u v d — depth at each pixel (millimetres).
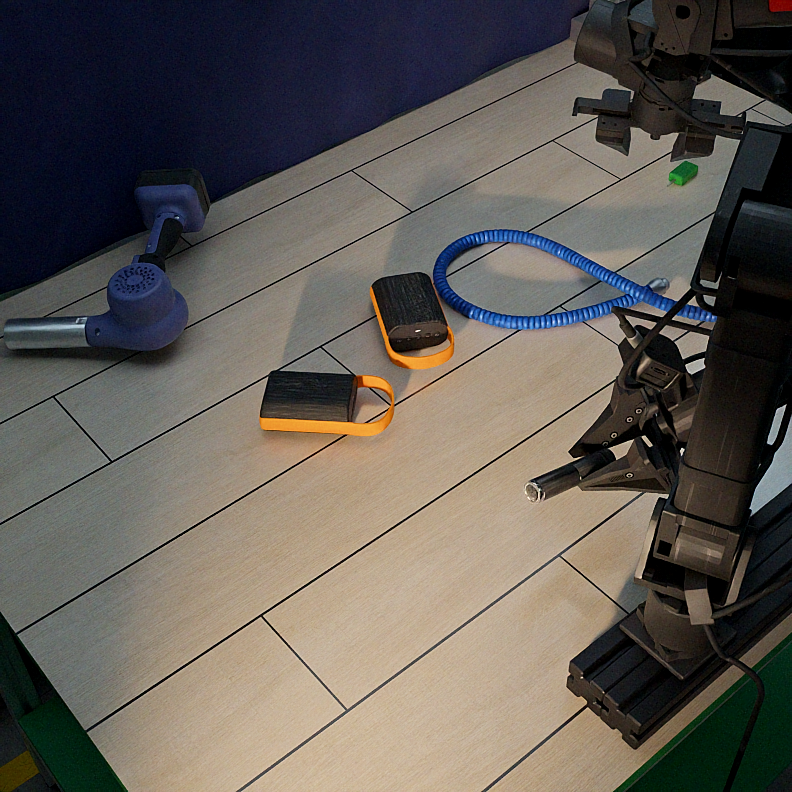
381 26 1559
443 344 1322
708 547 900
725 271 753
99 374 1300
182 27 1359
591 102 1196
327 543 1122
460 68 1703
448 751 963
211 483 1180
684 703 979
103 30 1301
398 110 1675
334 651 1035
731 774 1046
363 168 1580
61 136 1337
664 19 1035
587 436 1076
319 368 1298
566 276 1404
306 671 1021
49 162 1344
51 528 1143
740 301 771
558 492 1040
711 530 886
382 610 1065
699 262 792
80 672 1026
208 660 1031
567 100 1694
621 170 1562
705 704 989
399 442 1215
